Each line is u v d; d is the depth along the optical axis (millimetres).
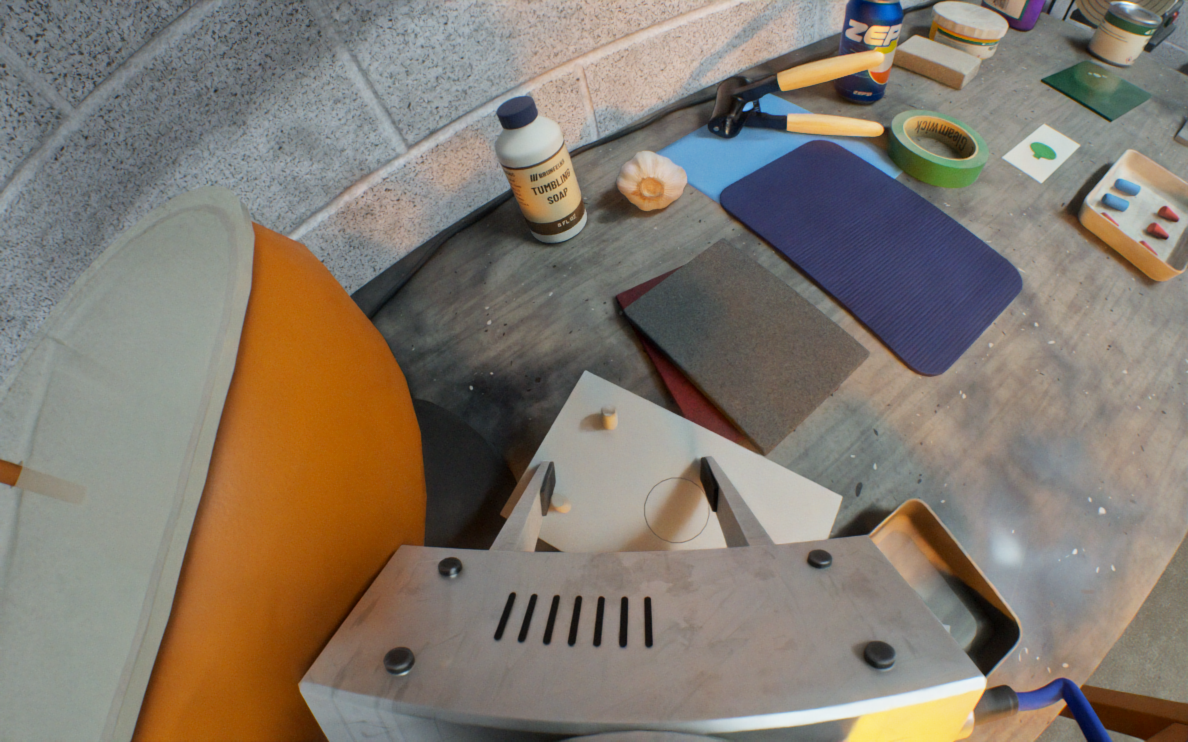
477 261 421
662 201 370
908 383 267
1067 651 165
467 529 226
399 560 106
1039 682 164
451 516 222
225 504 77
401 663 71
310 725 86
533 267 397
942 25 405
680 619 82
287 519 88
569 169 346
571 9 346
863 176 352
